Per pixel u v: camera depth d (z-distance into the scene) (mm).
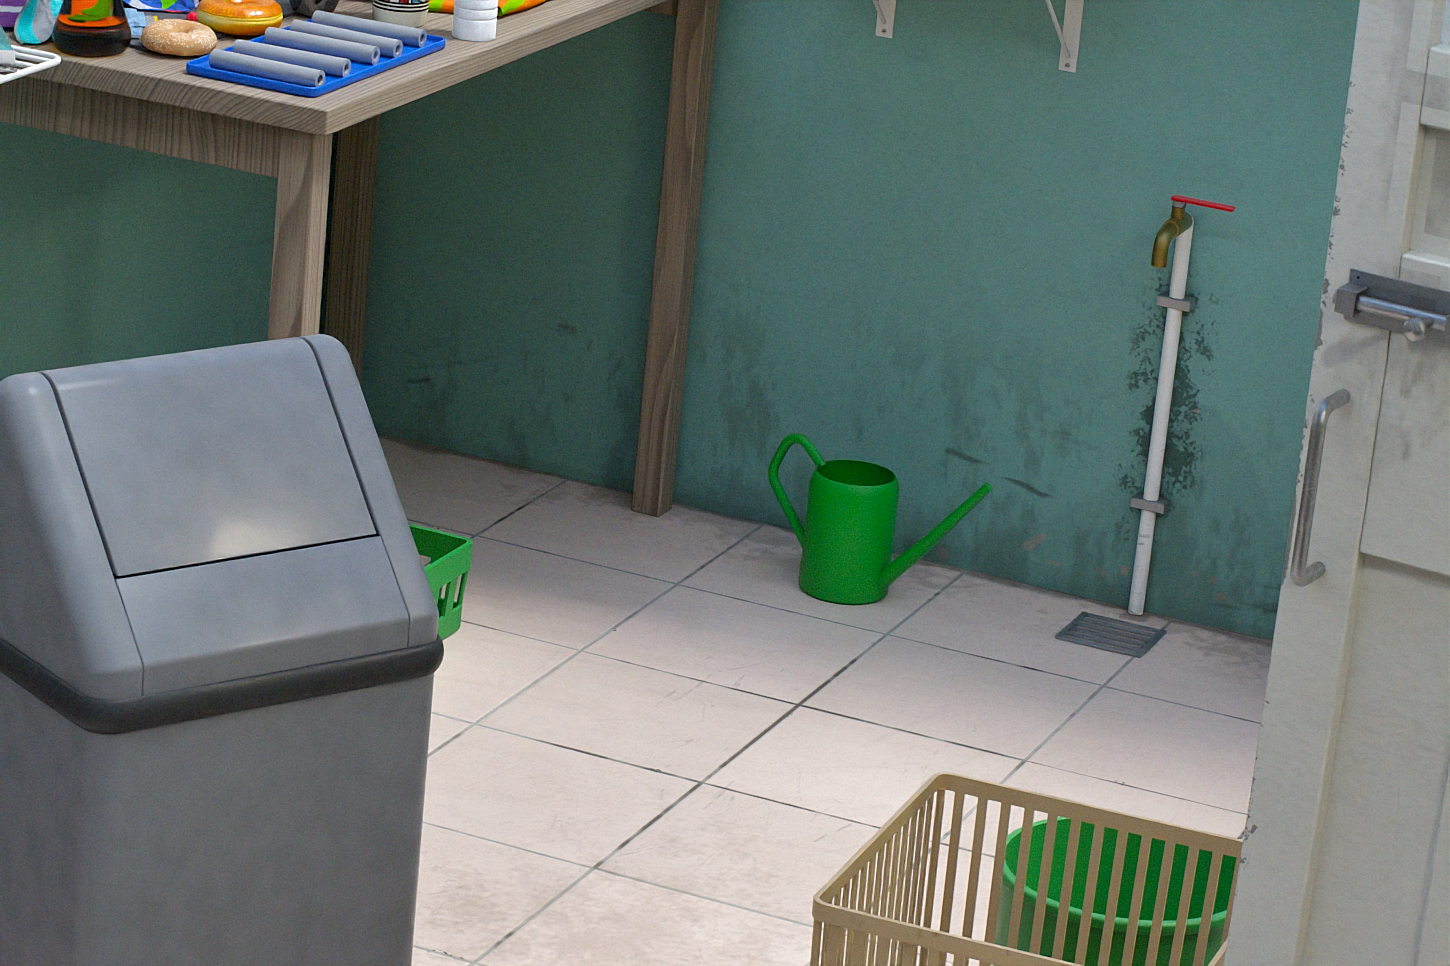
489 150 6003
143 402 3614
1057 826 4192
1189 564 5671
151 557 3552
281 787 3626
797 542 5878
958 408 5772
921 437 5806
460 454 6128
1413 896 3295
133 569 3538
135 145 4882
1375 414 3213
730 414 5929
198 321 5828
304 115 4729
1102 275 5633
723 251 5876
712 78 5823
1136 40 5536
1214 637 5639
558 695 5274
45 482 3538
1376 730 3285
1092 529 5723
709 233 5879
